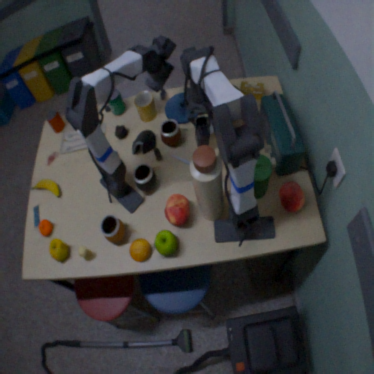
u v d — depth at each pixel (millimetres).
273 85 1218
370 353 677
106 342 1418
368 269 663
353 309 801
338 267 912
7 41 1824
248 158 655
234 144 600
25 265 885
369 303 659
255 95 1159
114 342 1421
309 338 1316
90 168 1055
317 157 1001
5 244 1672
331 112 820
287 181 1021
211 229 952
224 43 2462
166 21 2668
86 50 1981
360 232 697
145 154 1075
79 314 1504
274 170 1040
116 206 987
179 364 1410
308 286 1283
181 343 1425
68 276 878
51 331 1442
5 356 1316
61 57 1951
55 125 1086
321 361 1133
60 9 1822
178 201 912
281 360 1091
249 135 606
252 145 613
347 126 732
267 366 1083
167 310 1110
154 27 2628
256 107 578
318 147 977
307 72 950
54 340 1419
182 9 2768
